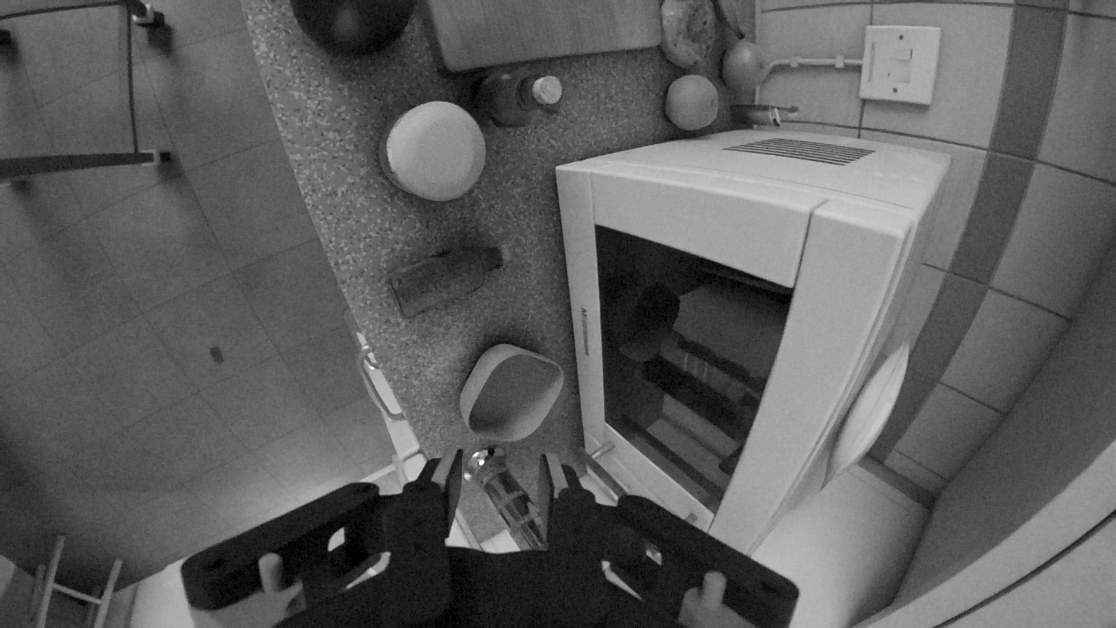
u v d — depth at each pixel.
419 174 0.200
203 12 0.575
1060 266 0.201
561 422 0.480
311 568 0.072
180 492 0.973
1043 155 0.186
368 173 0.235
